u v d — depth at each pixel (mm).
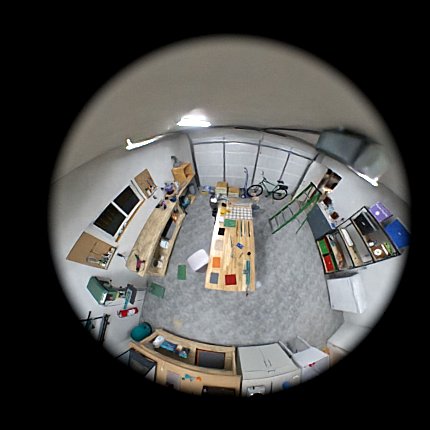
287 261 2036
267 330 989
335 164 1699
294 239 2449
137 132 513
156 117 350
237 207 2055
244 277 1160
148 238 1450
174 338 707
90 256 421
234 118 898
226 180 3756
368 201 829
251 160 2935
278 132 1985
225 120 1105
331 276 1504
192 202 3345
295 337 749
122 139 466
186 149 2688
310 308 1122
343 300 751
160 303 1249
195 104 316
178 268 1874
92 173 431
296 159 2532
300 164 2642
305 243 2332
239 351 637
